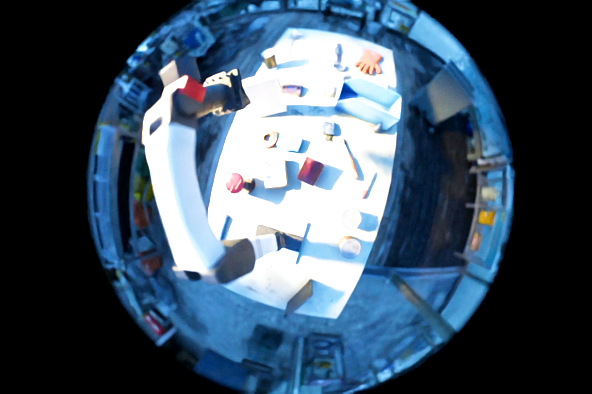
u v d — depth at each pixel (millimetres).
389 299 1337
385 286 1355
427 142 1383
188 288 1521
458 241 1275
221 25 1747
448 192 1334
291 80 626
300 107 617
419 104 1224
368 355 1263
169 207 121
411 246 1355
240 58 1598
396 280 1144
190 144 151
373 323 1327
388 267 1384
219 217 622
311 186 601
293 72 628
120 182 766
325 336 1313
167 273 1560
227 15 1793
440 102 921
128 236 974
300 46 630
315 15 1575
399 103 471
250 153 623
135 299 742
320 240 590
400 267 1363
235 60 1603
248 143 625
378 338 1291
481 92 622
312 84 618
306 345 1277
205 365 870
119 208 752
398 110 476
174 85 119
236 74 233
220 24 1757
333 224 590
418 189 1377
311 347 1084
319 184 599
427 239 1339
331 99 609
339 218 548
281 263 597
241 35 1645
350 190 590
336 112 606
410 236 1363
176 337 1542
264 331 1422
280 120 620
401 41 1442
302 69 625
